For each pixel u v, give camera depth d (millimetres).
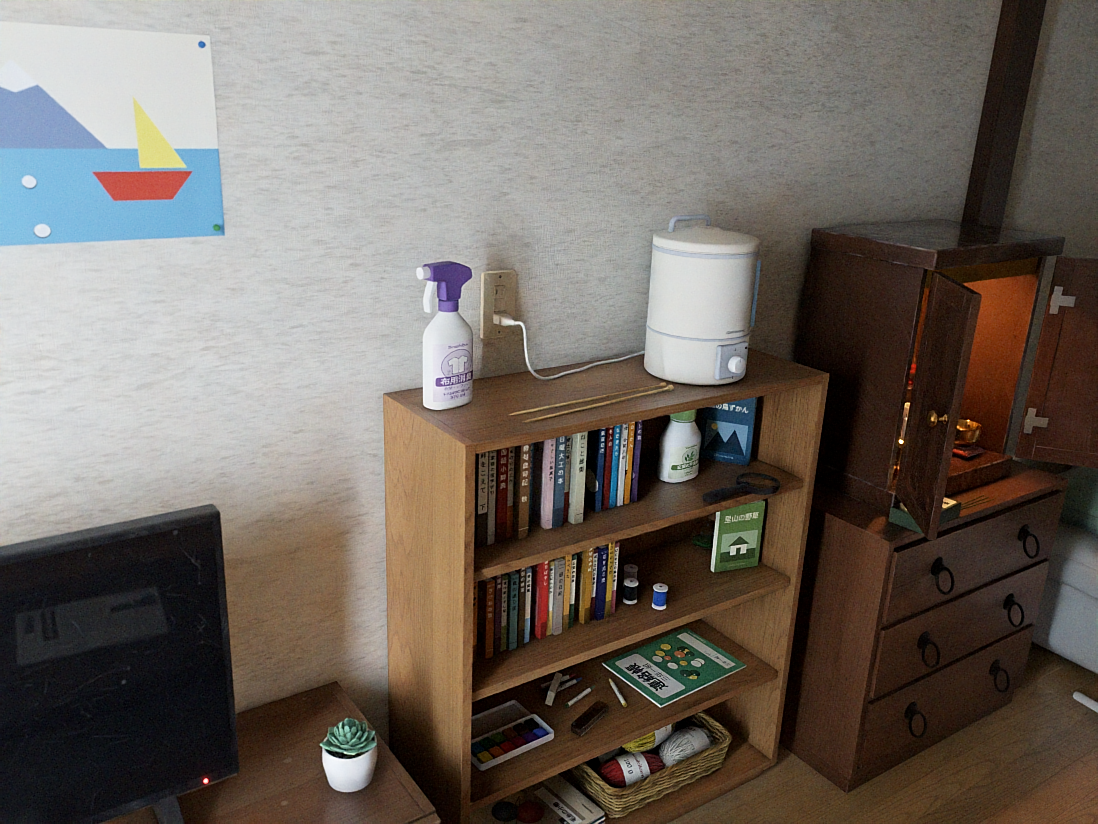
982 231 2112
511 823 1863
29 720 1220
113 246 1321
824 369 2106
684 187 1871
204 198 1369
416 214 1563
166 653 1298
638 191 1810
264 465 1540
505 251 1681
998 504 2103
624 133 1752
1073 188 2668
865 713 2039
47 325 1303
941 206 2355
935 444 1798
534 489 1650
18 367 1298
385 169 1511
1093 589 2464
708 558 2042
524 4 1565
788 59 1928
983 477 2193
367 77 1453
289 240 1457
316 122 1429
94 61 1244
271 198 1423
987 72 2303
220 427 1480
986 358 2245
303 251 1474
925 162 2270
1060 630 2565
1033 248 2016
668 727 2014
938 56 2185
